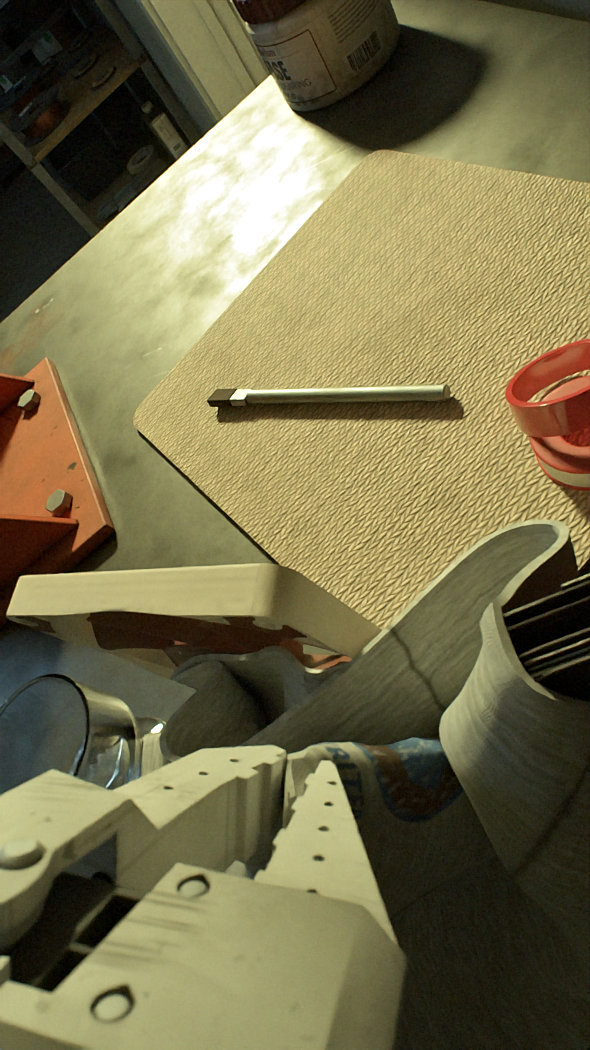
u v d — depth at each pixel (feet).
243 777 0.455
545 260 1.127
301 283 1.439
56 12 8.198
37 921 0.290
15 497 1.568
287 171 1.715
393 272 1.306
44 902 0.302
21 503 1.543
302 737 0.623
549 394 0.942
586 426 0.865
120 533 1.367
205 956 0.256
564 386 0.936
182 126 7.301
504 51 1.489
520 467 0.967
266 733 0.606
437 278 1.237
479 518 0.961
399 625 0.637
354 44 1.644
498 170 1.293
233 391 1.343
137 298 1.795
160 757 0.905
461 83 1.514
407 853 0.581
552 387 1.003
